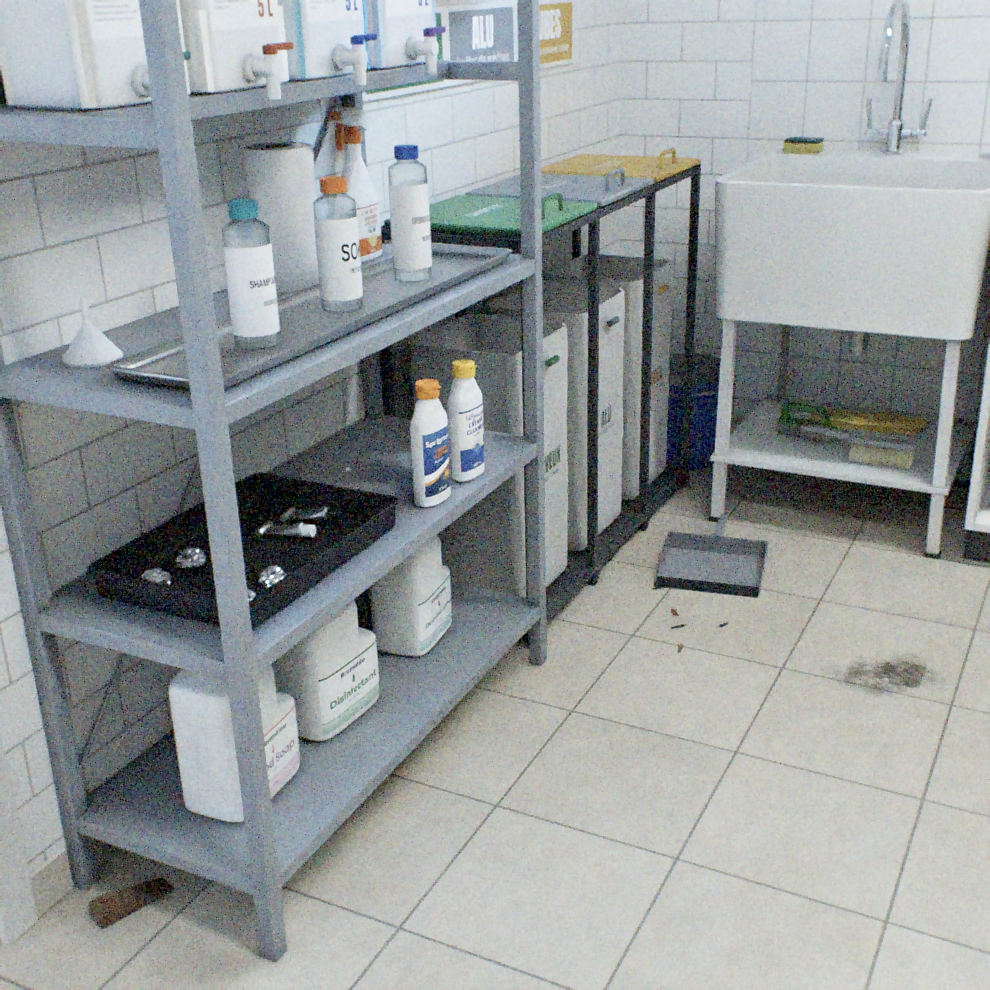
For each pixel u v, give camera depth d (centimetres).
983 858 201.7
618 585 293.4
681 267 365.2
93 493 191.5
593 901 194.4
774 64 333.0
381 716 218.8
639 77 351.0
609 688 251.5
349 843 208.9
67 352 171.9
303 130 224.9
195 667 169.4
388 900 195.9
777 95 335.5
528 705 246.5
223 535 157.6
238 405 156.0
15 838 187.1
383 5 201.9
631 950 184.6
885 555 304.6
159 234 195.8
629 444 319.5
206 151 202.7
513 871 201.3
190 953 186.7
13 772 185.8
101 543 194.7
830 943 185.1
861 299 285.3
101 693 200.0
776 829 209.4
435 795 220.3
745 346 364.5
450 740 236.0
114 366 163.3
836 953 183.2
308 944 187.6
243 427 222.3
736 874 199.3
